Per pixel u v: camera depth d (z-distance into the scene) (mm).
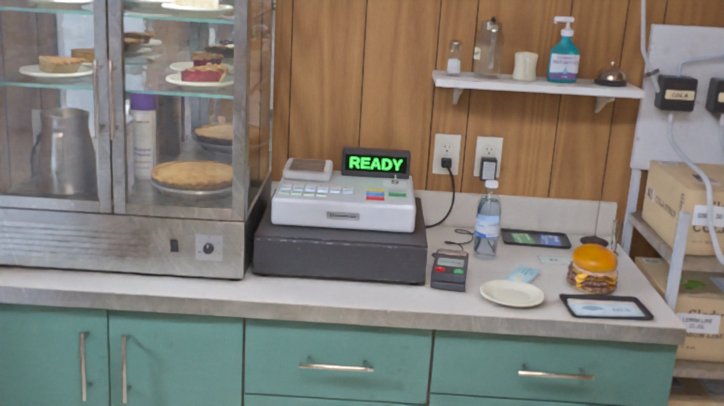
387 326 1920
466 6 2333
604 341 1916
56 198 1934
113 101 1824
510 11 2334
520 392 1957
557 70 2251
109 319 1934
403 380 1957
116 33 1824
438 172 2462
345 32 2362
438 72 2334
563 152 2440
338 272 2000
